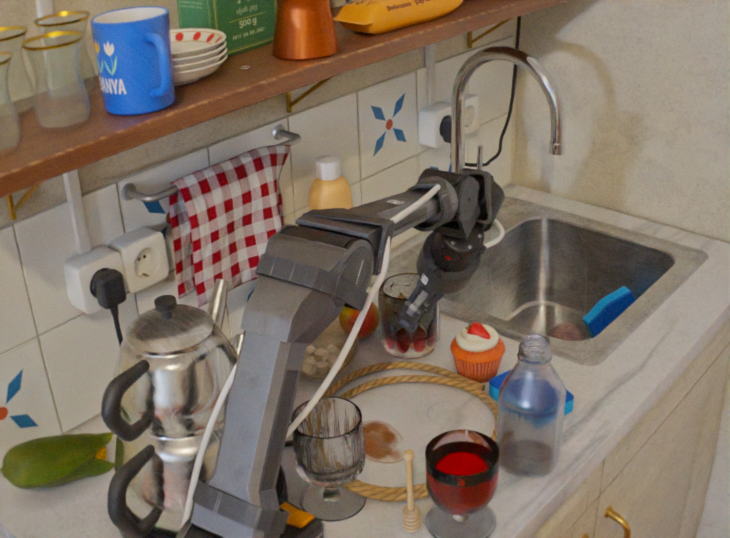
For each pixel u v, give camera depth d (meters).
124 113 0.914
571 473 1.085
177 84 1.010
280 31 1.083
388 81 1.510
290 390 0.806
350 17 1.176
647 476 1.487
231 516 0.784
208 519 0.800
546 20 1.729
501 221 1.732
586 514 1.283
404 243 1.674
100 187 1.129
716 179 1.617
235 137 1.283
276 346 0.789
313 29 1.073
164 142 1.192
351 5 1.180
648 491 1.505
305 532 0.963
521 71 1.810
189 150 1.229
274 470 0.807
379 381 1.263
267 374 0.790
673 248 1.607
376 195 1.566
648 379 1.254
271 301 0.803
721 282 1.493
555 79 1.766
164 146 1.194
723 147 1.585
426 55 1.570
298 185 1.409
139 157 1.167
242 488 0.788
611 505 1.363
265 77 1.023
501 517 1.023
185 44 1.056
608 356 1.311
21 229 1.050
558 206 1.792
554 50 1.743
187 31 1.065
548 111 1.804
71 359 1.157
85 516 1.037
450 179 1.061
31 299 1.086
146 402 0.905
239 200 1.223
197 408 0.912
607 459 1.285
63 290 1.121
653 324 1.384
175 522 0.945
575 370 1.283
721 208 1.631
